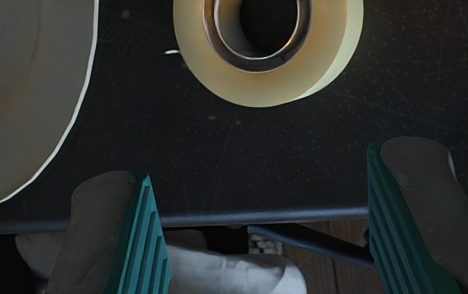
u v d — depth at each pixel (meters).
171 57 0.225
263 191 0.219
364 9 0.196
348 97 0.202
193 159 0.228
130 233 0.101
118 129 0.239
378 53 0.197
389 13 0.193
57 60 0.226
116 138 0.240
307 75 0.187
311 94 0.207
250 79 0.194
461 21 0.186
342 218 0.214
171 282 0.533
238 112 0.218
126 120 0.237
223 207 0.227
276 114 0.213
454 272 0.084
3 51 0.249
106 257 0.095
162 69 0.228
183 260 0.532
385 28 0.194
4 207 0.268
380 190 0.105
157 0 0.224
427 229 0.091
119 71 0.235
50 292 0.092
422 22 0.190
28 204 0.263
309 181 0.212
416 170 0.103
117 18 0.232
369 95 0.200
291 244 0.909
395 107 0.197
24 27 0.243
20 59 0.246
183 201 0.233
